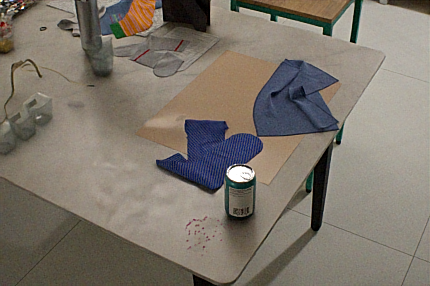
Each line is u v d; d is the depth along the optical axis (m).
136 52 1.752
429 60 3.147
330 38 1.815
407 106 2.809
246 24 1.888
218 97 1.567
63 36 1.847
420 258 2.072
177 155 1.375
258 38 1.815
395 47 3.255
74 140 1.432
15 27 1.907
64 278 2.023
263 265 2.068
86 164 1.362
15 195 2.351
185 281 2.016
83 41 1.705
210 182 1.291
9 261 2.079
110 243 2.153
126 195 1.281
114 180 1.319
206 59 1.720
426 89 2.924
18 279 2.015
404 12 3.602
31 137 1.443
